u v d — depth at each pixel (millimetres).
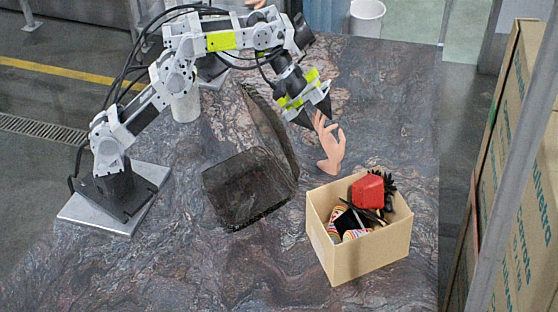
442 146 2676
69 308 1066
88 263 1148
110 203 1248
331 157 1297
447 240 2219
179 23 1140
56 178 2612
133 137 1185
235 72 1718
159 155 1412
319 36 1878
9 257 2255
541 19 2896
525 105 463
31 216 2426
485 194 1199
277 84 1185
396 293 1057
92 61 3456
